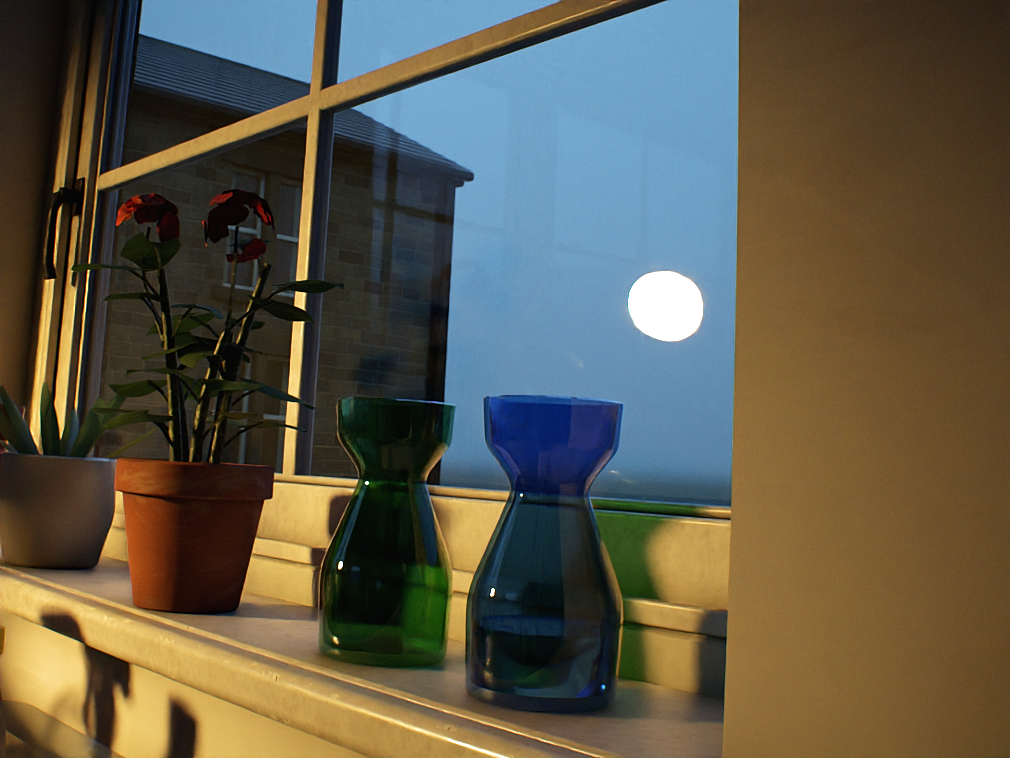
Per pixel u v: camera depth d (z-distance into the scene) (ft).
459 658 2.206
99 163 4.546
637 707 1.813
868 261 1.313
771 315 1.406
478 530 2.525
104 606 2.616
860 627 1.258
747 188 1.458
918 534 1.222
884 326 1.287
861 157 1.337
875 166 1.321
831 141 1.371
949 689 1.170
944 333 1.230
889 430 1.265
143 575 2.614
